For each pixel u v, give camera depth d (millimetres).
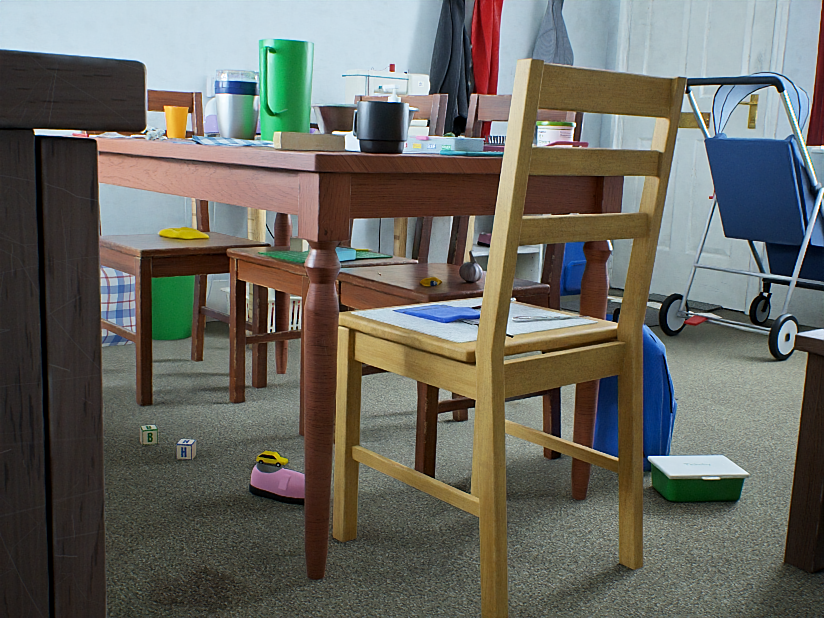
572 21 4966
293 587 1659
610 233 1626
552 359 1619
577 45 5018
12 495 299
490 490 1527
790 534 1821
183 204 3790
